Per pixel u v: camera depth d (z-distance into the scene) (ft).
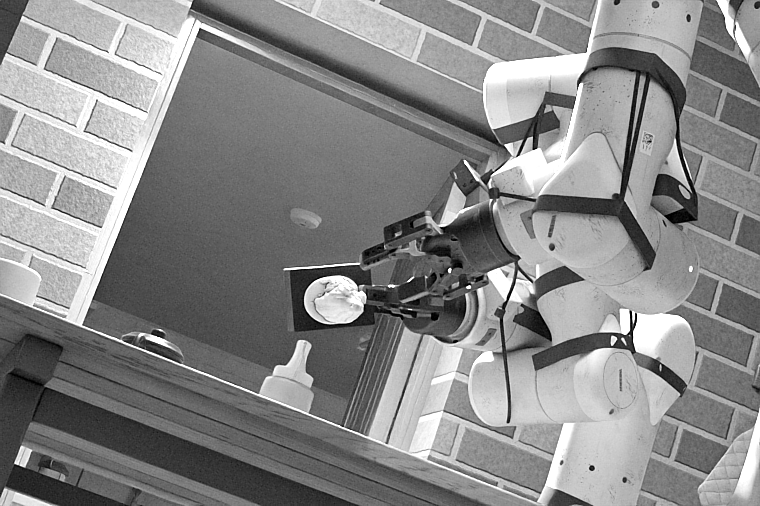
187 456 4.590
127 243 22.397
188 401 4.605
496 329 6.904
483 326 6.846
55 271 10.487
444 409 11.133
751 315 12.009
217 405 4.519
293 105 15.589
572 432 7.455
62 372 4.819
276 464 5.162
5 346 4.712
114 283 24.882
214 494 6.341
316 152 16.607
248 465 4.639
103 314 26.436
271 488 4.647
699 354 11.816
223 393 4.500
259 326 24.506
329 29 11.463
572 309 6.815
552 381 6.824
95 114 10.758
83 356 4.468
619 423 7.386
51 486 6.651
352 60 11.841
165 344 5.322
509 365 7.020
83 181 10.651
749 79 12.380
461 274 6.314
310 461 4.902
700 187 12.074
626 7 5.471
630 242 5.297
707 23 12.356
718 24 12.385
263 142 16.831
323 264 20.322
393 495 5.004
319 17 11.380
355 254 19.493
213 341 26.500
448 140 12.065
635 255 5.358
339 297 6.222
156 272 23.406
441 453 11.068
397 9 11.577
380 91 12.214
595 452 7.351
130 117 10.828
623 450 7.361
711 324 11.892
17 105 10.608
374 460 4.599
